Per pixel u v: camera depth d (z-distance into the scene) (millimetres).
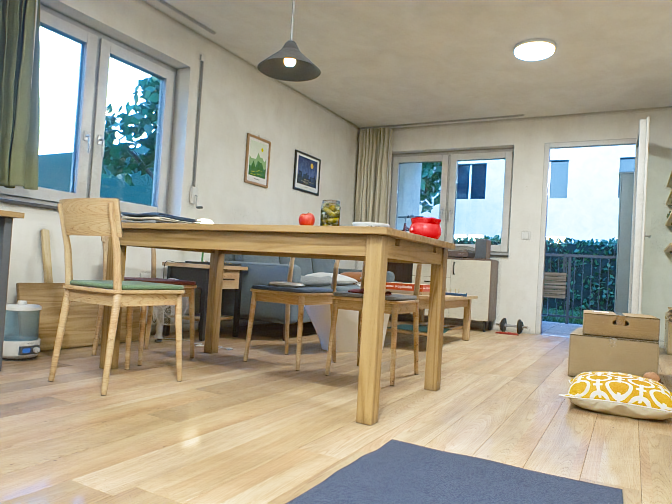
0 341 2566
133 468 1487
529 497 1437
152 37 4042
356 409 2267
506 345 4831
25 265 3268
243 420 2008
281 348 3837
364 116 6540
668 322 4688
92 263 3672
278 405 2256
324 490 1390
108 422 1883
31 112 3115
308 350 3820
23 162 3023
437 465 1635
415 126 6843
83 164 3727
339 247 2156
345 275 5634
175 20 4234
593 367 3336
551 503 1404
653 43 4132
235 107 4903
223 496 1342
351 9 3887
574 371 3386
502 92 5412
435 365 2727
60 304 3301
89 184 3797
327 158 6391
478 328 6324
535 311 6051
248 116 5071
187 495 1335
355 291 2972
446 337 5186
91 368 2766
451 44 4369
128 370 2771
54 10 3523
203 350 3542
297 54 2721
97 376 2590
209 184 4645
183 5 3982
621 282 6817
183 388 2453
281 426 1962
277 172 5516
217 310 3462
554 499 1431
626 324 3386
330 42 4473
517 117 6207
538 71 4817
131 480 1406
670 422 2375
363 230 2064
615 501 1435
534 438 2005
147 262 4087
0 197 3269
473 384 2958
